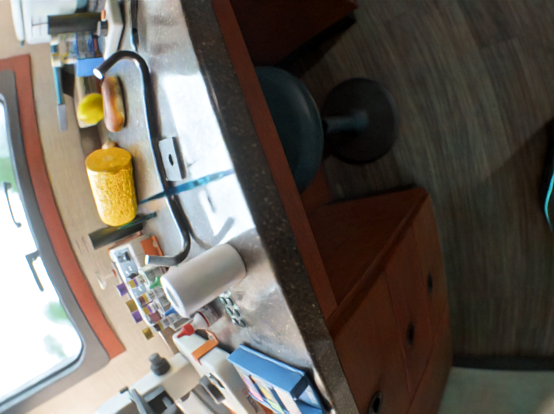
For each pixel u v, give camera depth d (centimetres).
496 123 67.0
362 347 35.8
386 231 57.9
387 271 45.4
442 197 89.0
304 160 50.8
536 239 67.2
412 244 58.5
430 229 74.5
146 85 24.8
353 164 110.6
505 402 64.1
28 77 41.9
